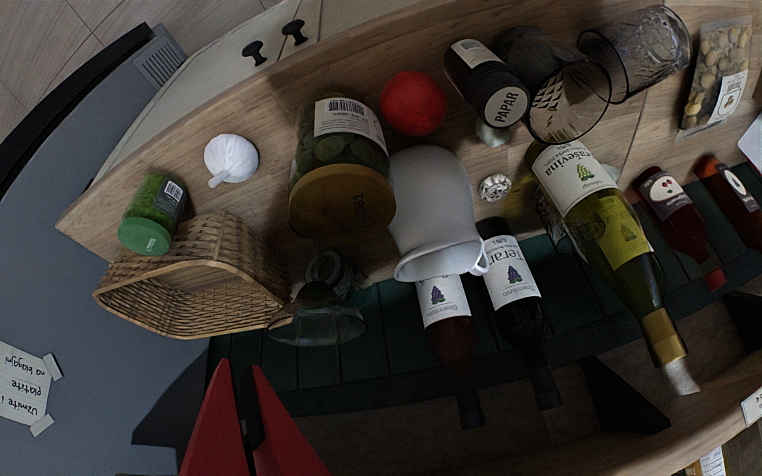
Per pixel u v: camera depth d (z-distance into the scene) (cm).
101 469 31.3
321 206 21.3
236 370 62.4
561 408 38.1
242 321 50.1
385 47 24.5
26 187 33.4
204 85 45.3
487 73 19.4
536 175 34.4
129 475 30.9
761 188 35.9
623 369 37.0
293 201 20.6
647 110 30.7
